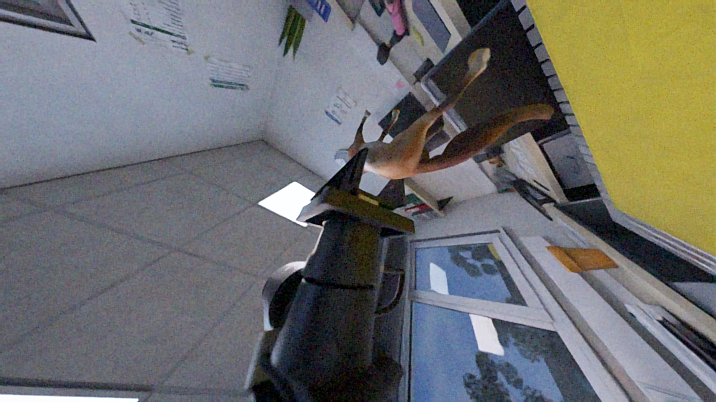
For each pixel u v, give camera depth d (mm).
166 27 607
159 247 839
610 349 524
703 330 343
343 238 97
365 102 1143
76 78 560
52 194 724
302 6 739
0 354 502
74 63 532
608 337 542
